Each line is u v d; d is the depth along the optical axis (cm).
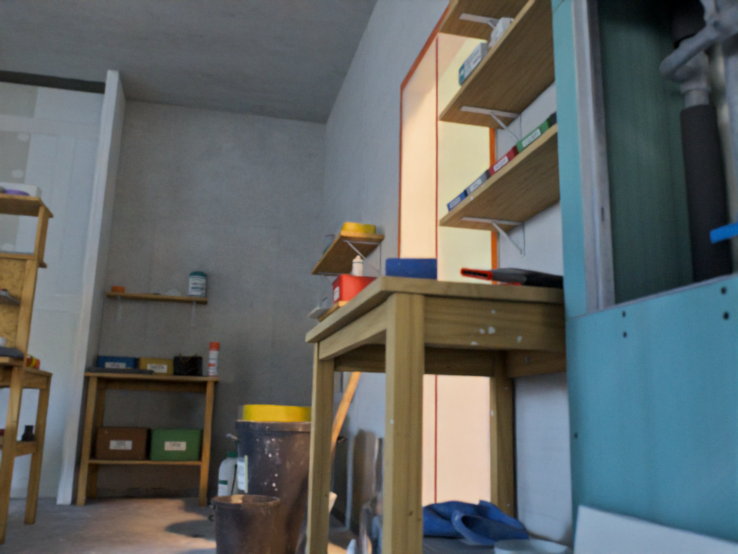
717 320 66.7
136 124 501.5
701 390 68.1
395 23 328.7
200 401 472.7
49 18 398.6
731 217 101.9
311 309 505.1
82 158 480.8
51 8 388.4
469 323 96.9
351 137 423.6
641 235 100.7
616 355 83.2
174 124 508.5
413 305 94.2
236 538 255.2
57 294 458.3
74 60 447.1
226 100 501.3
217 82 474.0
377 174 343.6
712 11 87.0
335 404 411.4
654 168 103.8
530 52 149.0
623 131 103.8
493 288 97.4
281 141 526.3
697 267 95.8
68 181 475.2
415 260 99.8
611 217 100.1
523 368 161.2
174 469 459.6
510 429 167.8
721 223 95.3
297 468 287.8
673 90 107.8
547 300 99.1
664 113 106.4
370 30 388.7
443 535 131.8
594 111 97.1
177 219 494.6
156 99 502.0
